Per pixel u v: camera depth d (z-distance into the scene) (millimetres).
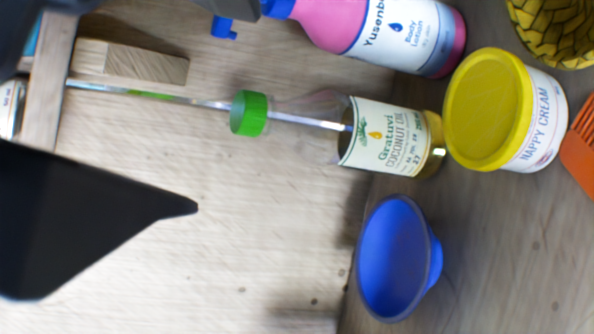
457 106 396
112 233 101
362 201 585
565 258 350
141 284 518
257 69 520
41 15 367
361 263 512
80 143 474
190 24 490
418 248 474
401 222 496
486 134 367
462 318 432
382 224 505
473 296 425
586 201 340
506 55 353
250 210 543
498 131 357
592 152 334
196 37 494
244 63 514
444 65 471
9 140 86
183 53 492
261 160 538
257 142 533
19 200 75
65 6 75
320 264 582
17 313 478
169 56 440
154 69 427
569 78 363
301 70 535
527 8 372
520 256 388
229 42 505
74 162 84
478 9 457
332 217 576
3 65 60
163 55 433
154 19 477
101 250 98
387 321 459
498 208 415
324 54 540
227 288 550
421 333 474
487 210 426
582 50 319
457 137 393
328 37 438
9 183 76
